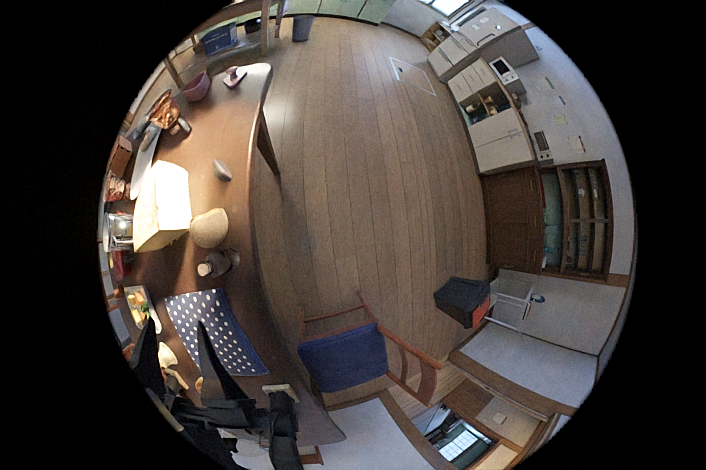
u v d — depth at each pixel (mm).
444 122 1440
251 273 228
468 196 1579
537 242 1048
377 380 1223
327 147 976
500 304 1854
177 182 123
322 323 1011
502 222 1500
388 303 1208
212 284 193
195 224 130
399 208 1208
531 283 1295
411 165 1244
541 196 933
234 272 214
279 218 889
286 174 887
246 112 193
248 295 225
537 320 1135
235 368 188
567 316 641
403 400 1428
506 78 649
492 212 1623
